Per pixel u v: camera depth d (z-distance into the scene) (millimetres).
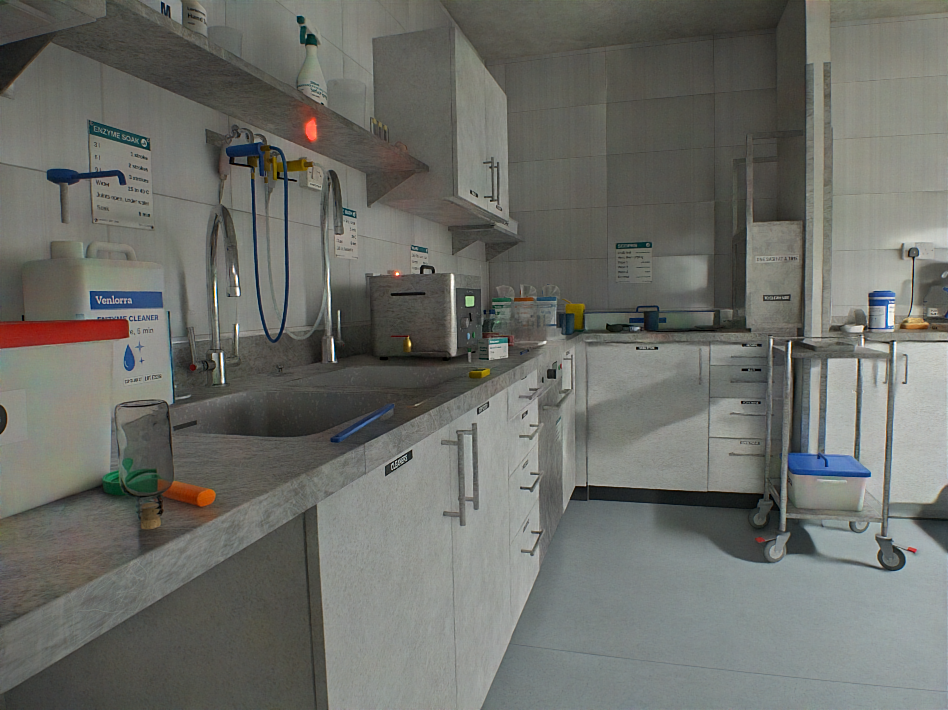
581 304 3502
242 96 1323
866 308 3240
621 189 3543
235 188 1487
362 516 845
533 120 3648
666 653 1818
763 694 1603
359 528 837
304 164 1559
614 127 3523
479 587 1422
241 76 1205
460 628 1280
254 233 1483
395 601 954
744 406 2947
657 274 3529
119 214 1151
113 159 1135
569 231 3647
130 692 844
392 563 943
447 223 2930
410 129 2199
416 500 1040
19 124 956
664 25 3219
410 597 1014
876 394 2760
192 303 1349
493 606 1549
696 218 3444
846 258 3247
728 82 3333
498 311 3611
